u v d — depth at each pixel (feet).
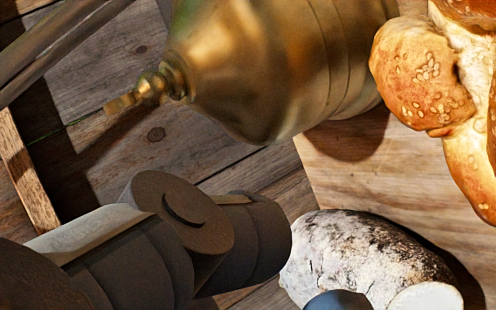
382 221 1.079
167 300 0.182
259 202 0.282
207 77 0.823
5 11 2.818
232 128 0.922
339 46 0.821
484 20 0.536
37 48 1.356
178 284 0.192
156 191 0.223
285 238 0.278
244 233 0.249
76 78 3.047
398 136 0.999
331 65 0.824
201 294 0.239
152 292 0.173
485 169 0.633
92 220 0.184
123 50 3.191
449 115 0.621
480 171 0.635
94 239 0.171
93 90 3.100
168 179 0.238
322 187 1.315
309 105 0.840
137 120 3.237
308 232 1.093
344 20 0.819
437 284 0.880
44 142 2.951
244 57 0.792
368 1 0.822
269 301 2.682
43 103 2.948
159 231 0.195
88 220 0.184
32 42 1.339
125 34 3.196
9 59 1.307
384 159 1.065
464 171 0.649
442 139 0.712
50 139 2.969
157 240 0.191
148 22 3.269
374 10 0.826
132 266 0.170
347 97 0.905
